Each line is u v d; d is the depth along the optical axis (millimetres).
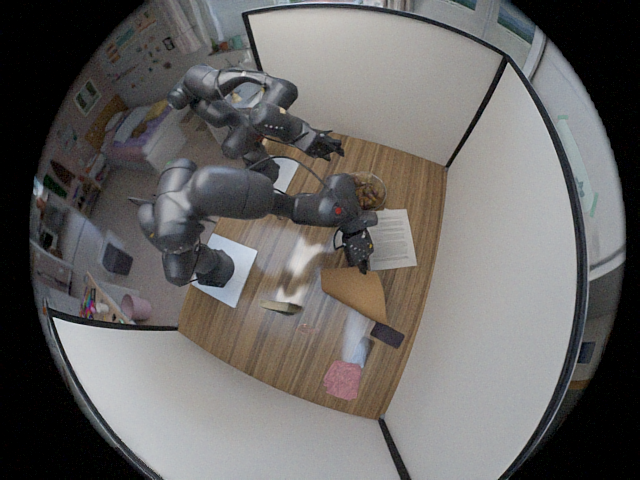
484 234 558
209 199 371
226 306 931
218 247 1015
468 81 593
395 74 725
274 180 1101
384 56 660
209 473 191
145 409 268
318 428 568
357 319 891
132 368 381
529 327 259
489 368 324
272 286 953
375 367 819
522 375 218
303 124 594
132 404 247
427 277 928
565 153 210
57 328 174
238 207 411
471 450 208
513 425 159
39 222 1251
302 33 644
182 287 1681
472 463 173
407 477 300
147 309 1556
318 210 580
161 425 255
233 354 858
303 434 503
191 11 817
